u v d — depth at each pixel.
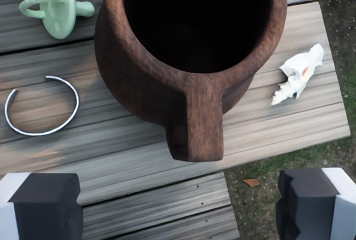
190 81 0.247
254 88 0.436
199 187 1.210
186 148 0.256
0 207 0.081
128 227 1.161
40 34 0.391
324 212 0.091
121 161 0.402
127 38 0.238
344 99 1.715
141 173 0.406
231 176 1.594
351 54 1.730
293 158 1.654
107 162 0.399
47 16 0.380
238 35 0.366
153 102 0.306
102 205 1.148
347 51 1.727
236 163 0.428
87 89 0.398
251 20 0.310
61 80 0.385
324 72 0.454
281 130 0.440
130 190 0.403
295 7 0.450
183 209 1.197
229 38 0.387
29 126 0.385
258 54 0.256
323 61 0.454
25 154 0.383
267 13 0.265
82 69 0.398
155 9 0.389
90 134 0.397
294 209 0.092
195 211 1.205
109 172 0.399
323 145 1.685
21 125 0.384
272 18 0.258
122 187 0.401
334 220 0.091
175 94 0.260
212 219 1.215
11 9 0.386
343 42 1.724
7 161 0.380
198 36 0.414
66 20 0.361
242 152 0.430
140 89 0.290
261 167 1.622
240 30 0.357
